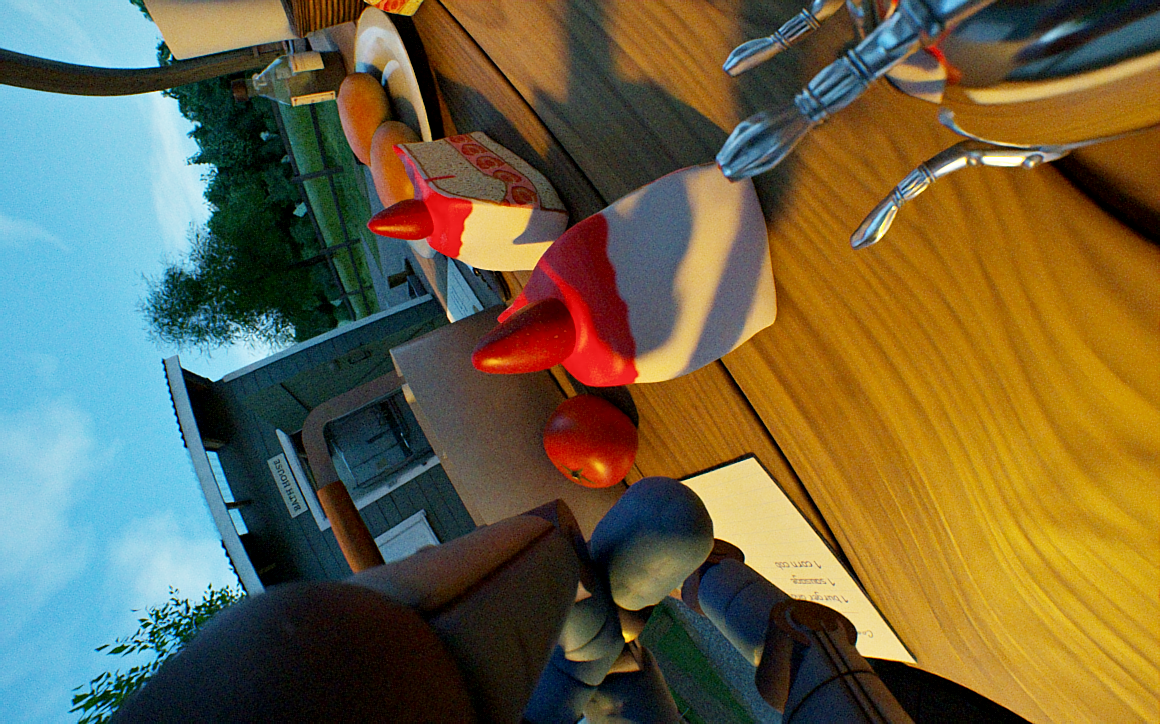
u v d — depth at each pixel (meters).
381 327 3.695
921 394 0.090
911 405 0.094
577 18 0.132
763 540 0.168
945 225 0.072
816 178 0.093
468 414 0.256
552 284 0.113
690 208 0.099
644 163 0.140
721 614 0.070
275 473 2.753
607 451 0.193
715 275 0.105
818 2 0.050
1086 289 0.052
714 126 0.111
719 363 0.155
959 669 0.098
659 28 0.109
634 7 0.111
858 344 0.102
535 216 0.176
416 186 0.188
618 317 0.104
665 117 0.123
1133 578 0.061
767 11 0.082
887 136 0.074
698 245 0.101
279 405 2.535
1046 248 0.055
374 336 3.631
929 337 0.084
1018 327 0.064
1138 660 0.067
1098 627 0.068
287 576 2.468
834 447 0.121
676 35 0.106
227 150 32.900
